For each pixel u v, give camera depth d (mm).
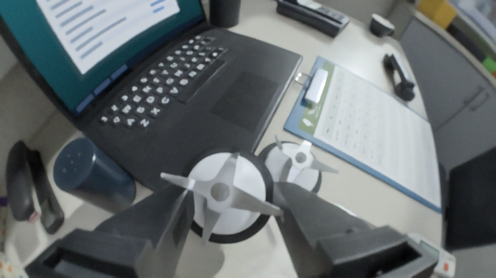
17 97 138
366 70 369
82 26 144
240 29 381
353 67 363
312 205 92
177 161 185
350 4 886
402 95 324
